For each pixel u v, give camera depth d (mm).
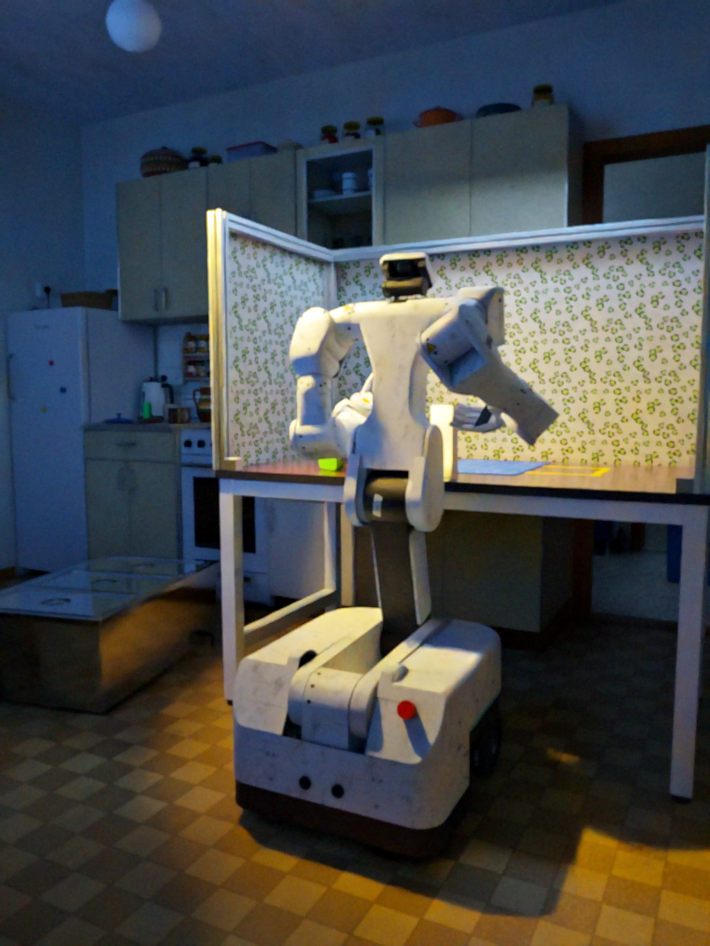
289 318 2694
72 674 2320
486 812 1785
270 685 1712
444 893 1491
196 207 3711
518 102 3263
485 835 1690
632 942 1350
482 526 2890
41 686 2370
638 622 3267
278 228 3507
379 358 1880
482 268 2662
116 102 4077
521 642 2933
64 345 3839
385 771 1545
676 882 1518
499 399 1573
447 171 3111
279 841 1669
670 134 2990
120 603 2414
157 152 3857
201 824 1736
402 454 1846
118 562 3051
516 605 2857
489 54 3301
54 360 3882
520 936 1368
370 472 1908
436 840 1543
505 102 3288
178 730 2232
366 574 3142
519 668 2740
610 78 3083
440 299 1837
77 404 3834
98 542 3843
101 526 3822
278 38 3356
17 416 4050
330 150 3348
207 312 3738
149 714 2345
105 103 4090
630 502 1804
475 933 1377
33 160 4152
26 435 4031
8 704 2418
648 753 2077
